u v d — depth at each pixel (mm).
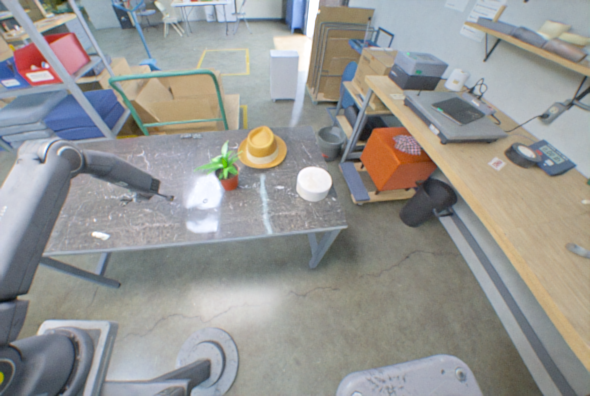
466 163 757
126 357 1009
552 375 849
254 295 1250
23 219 229
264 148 903
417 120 939
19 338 1002
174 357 1028
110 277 1271
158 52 4085
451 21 1312
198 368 792
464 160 768
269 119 2484
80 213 769
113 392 288
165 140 1071
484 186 682
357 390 64
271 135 934
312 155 1024
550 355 887
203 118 1535
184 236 728
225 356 1011
